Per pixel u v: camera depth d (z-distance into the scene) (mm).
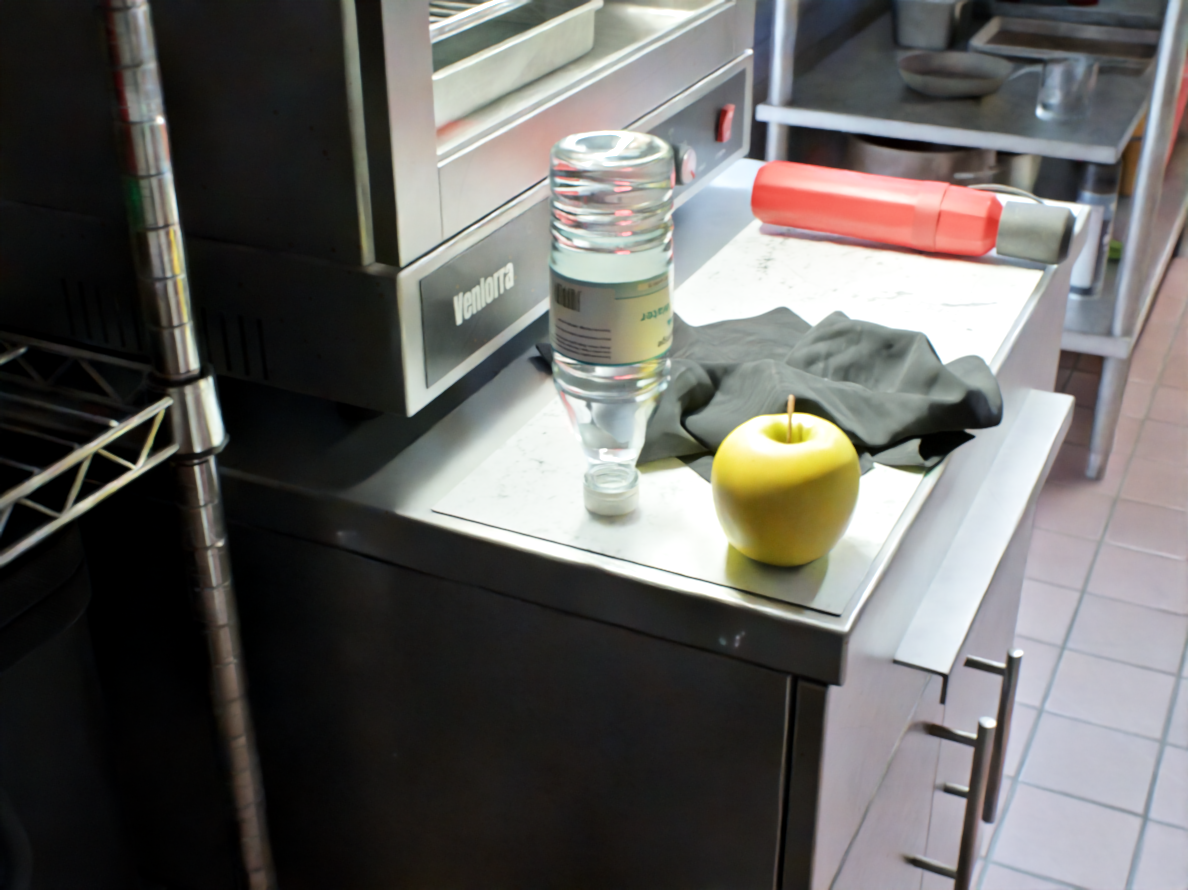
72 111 887
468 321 911
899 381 916
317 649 907
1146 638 2172
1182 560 2355
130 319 942
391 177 807
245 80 819
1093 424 2541
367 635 882
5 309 991
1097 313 2528
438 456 886
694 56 1152
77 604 794
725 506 758
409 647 870
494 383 972
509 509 829
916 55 2690
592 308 744
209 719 855
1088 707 2035
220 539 796
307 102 807
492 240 917
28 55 883
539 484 853
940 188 1136
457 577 828
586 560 785
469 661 852
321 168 822
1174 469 2606
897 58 2808
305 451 894
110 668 1012
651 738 815
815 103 2548
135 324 941
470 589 827
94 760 840
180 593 943
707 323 1043
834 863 857
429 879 956
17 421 941
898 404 878
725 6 1195
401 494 848
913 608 919
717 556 785
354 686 907
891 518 816
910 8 2834
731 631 757
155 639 975
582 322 750
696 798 819
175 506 787
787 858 814
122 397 960
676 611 768
